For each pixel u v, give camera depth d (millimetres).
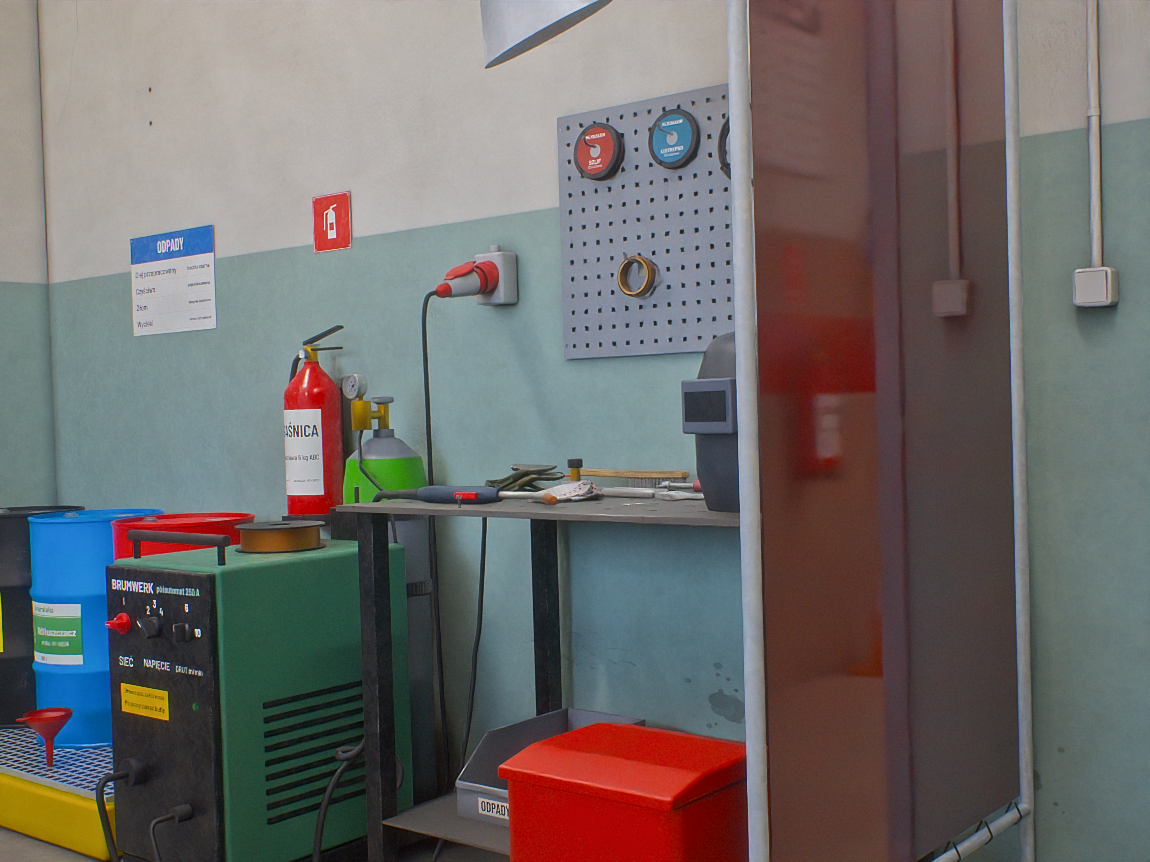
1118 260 2338
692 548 2922
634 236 2969
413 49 3403
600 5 2451
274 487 3811
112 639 2914
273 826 2806
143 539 2914
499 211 3242
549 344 3154
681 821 1769
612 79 3014
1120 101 2330
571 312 3089
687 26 2883
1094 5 2331
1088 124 2346
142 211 4170
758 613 1706
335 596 2940
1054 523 2426
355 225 3563
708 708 2912
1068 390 2401
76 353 4428
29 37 4478
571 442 3124
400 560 3090
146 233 4161
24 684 3987
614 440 3045
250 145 3826
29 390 4465
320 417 3492
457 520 3364
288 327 3745
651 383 2974
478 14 3260
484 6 2341
